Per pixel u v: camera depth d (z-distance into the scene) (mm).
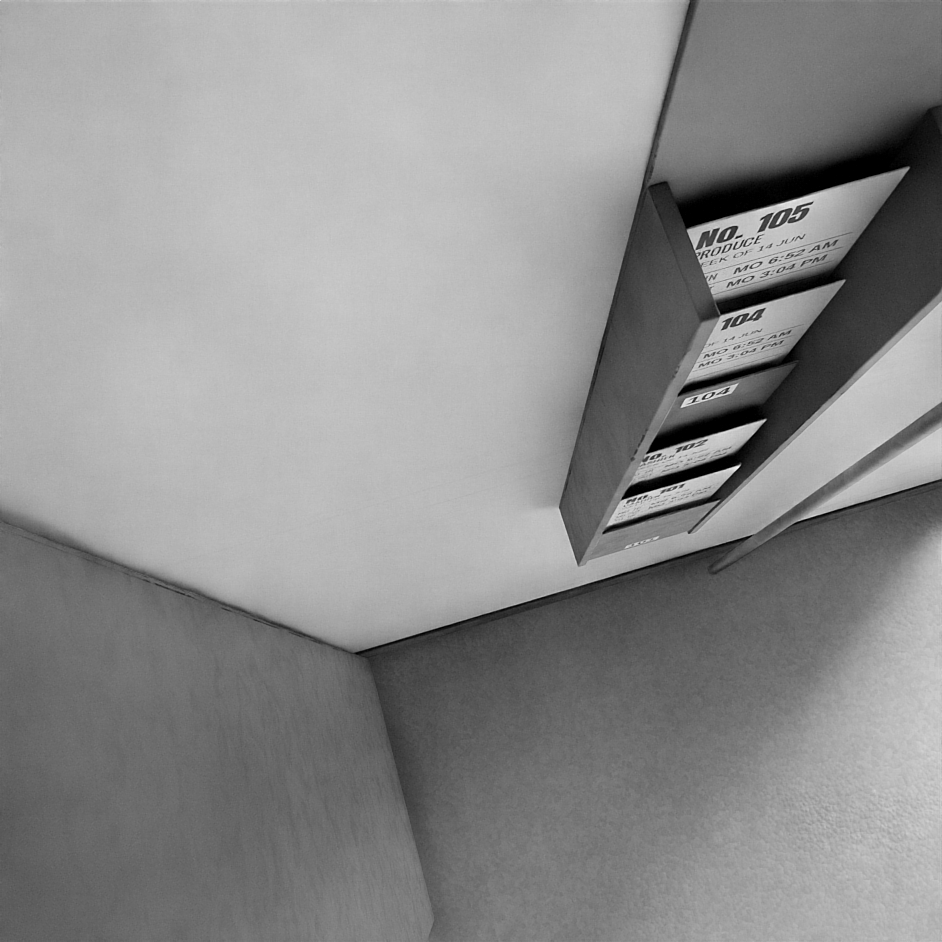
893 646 1589
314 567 784
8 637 413
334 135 251
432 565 942
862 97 303
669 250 314
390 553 821
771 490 1125
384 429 496
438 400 477
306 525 642
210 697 675
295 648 1021
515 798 1543
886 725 1554
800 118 305
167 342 335
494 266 352
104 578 541
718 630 1606
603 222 343
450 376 449
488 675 1599
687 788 1538
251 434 446
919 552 1631
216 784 634
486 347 427
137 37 201
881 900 1483
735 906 1488
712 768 1545
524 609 1587
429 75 239
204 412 405
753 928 1478
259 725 785
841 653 1588
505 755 1562
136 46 203
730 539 1524
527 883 1507
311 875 814
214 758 645
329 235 298
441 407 488
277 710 861
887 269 379
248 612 896
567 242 350
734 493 675
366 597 1015
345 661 1344
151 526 541
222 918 574
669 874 1504
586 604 1626
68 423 376
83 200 247
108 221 258
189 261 289
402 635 1481
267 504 567
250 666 810
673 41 254
